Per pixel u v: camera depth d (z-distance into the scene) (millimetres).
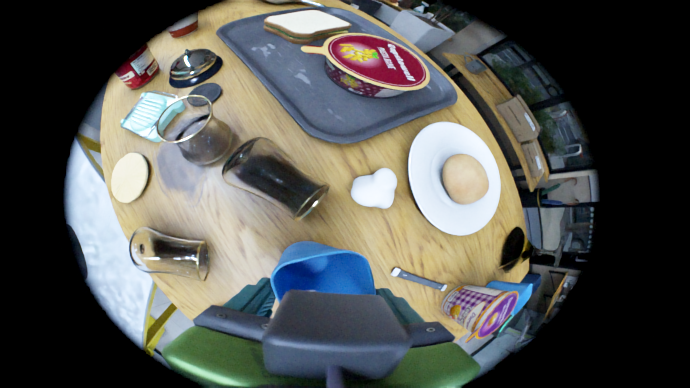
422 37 993
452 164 242
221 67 211
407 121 242
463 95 306
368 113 250
